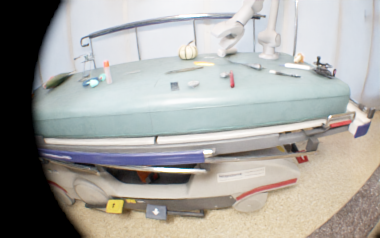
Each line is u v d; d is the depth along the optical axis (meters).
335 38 1.304
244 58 0.872
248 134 0.535
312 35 1.266
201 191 0.673
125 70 0.750
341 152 1.247
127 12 0.954
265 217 0.820
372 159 1.102
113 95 0.474
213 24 1.123
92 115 0.422
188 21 1.084
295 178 0.740
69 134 0.427
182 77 0.599
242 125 0.524
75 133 0.431
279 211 0.848
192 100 0.470
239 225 0.782
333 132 0.599
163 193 0.675
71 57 0.965
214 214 0.847
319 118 0.578
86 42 0.961
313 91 0.528
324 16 1.200
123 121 0.451
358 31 1.301
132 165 0.457
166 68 0.726
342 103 0.565
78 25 0.875
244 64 0.717
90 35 0.854
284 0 1.105
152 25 1.045
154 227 0.726
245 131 0.538
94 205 0.601
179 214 0.670
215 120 0.499
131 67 0.795
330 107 0.558
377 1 1.154
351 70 1.487
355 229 0.615
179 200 0.669
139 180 0.799
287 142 0.569
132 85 0.547
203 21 1.102
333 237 0.619
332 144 1.354
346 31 1.286
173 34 1.105
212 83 0.541
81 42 0.855
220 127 0.514
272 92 0.506
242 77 0.591
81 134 0.439
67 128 0.414
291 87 0.523
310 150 0.570
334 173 1.056
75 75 0.801
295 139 0.570
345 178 0.993
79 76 0.757
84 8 0.830
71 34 0.884
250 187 0.707
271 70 0.676
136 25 0.929
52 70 0.945
